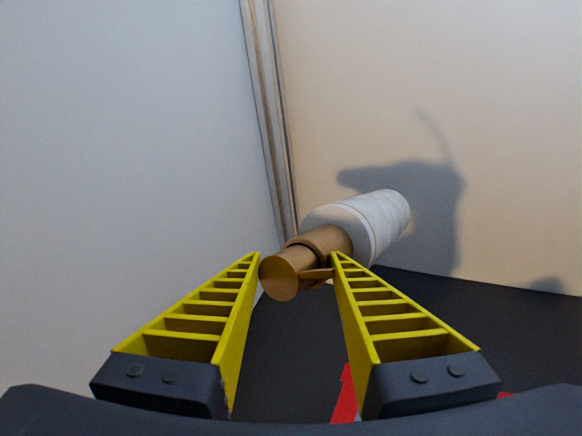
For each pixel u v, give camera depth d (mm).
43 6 138
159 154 291
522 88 310
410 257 577
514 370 373
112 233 248
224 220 431
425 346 74
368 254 175
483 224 463
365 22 349
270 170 531
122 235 260
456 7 288
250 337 514
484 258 502
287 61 430
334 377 433
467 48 315
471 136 386
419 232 531
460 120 380
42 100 162
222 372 66
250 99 442
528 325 431
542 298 469
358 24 355
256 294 573
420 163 450
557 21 237
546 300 462
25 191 163
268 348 492
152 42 245
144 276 294
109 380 54
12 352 155
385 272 604
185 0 267
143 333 75
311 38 393
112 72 214
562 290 458
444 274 567
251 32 381
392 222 221
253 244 531
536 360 374
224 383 64
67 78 176
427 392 52
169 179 312
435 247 536
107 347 248
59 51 163
